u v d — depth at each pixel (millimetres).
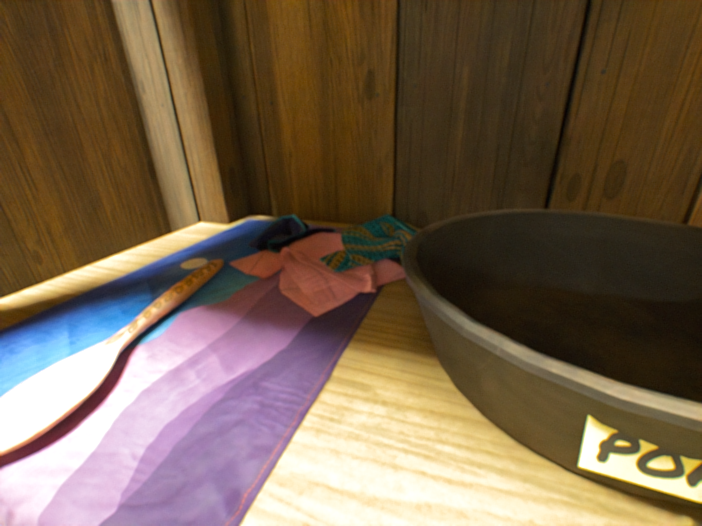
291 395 237
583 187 470
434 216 568
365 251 420
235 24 569
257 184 680
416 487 176
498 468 184
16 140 532
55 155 583
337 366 264
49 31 555
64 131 591
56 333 318
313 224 619
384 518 163
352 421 216
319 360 270
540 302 330
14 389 234
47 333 319
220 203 622
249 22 557
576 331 285
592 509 164
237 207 652
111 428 216
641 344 267
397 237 473
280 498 174
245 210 676
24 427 208
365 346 286
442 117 504
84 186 632
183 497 175
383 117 536
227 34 581
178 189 763
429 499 171
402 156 549
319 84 554
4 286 540
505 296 343
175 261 474
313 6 511
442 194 548
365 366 263
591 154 452
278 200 675
